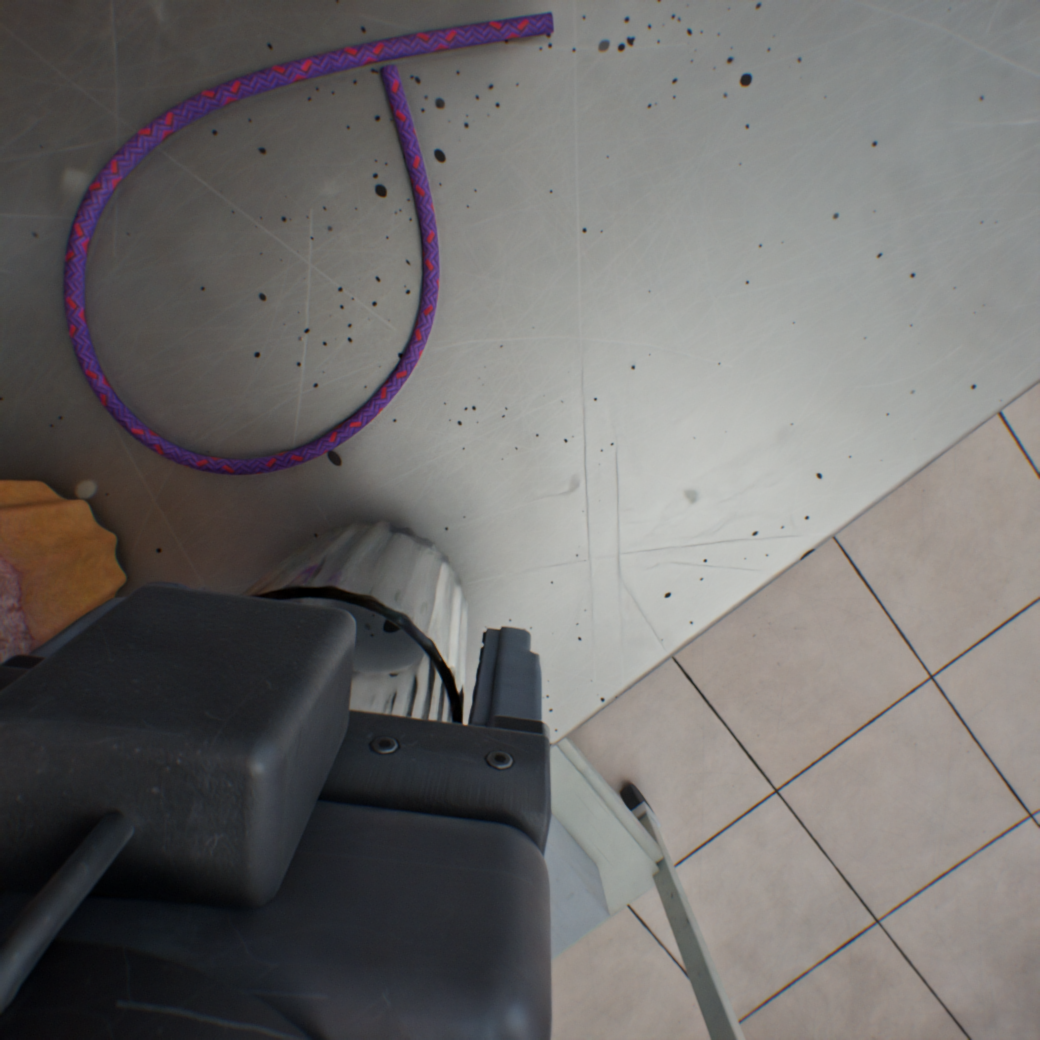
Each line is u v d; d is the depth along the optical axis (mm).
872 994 1370
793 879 1319
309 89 231
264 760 75
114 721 76
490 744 117
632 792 1215
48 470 245
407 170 237
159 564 253
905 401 262
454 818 101
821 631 1242
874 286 254
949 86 245
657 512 262
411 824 97
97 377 236
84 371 236
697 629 271
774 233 248
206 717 78
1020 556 1244
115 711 77
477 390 250
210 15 226
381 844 93
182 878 79
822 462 263
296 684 86
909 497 1213
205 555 254
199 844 78
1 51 225
